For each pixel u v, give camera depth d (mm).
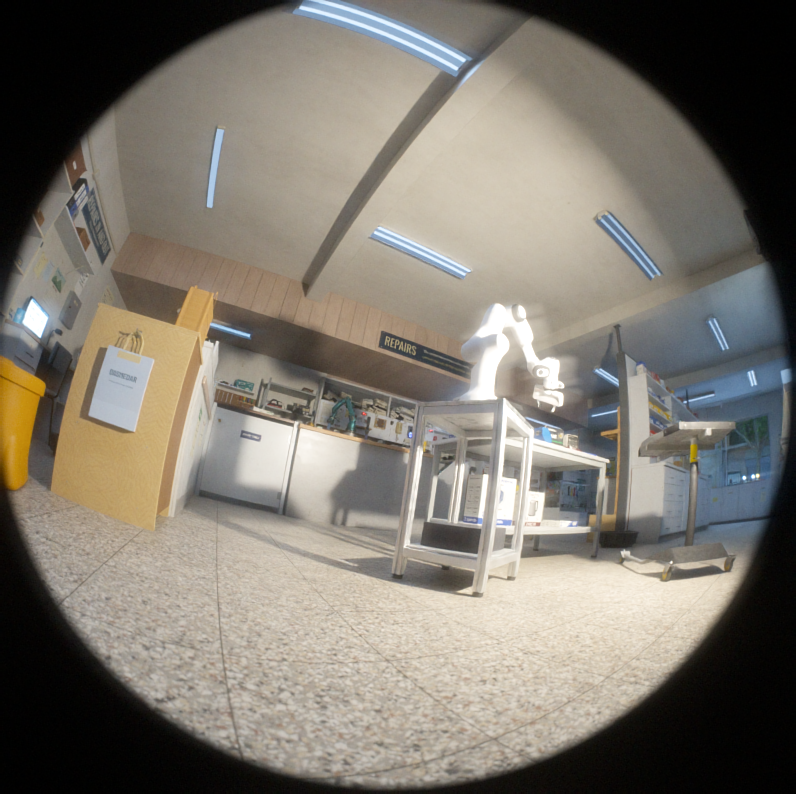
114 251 3299
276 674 392
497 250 3492
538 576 1497
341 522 3298
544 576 1493
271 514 2915
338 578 1148
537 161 2282
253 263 4305
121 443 1043
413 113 2081
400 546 1324
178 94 1741
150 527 1031
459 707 357
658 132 1531
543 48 1171
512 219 3009
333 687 391
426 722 314
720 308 3092
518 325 1877
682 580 1006
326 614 741
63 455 898
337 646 558
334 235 3660
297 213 3348
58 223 1724
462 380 5572
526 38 1138
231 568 936
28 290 1682
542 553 2486
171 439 1218
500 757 219
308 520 3125
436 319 5151
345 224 3468
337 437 3468
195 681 293
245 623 561
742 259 2130
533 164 2324
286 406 5783
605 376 5760
